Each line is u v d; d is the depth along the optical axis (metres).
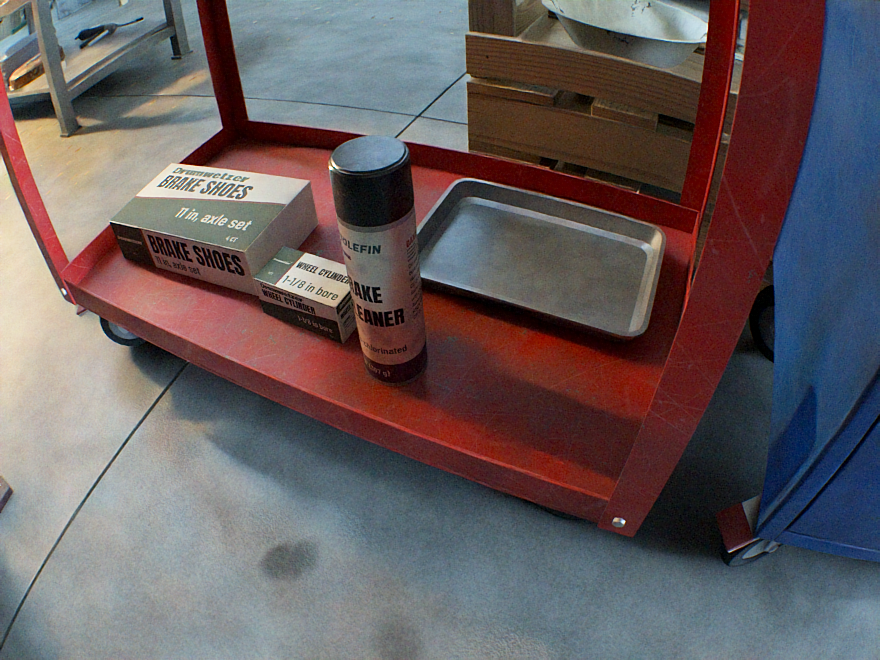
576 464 0.516
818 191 0.474
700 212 0.711
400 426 0.511
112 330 0.802
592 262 0.699
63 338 0.861
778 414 0.478
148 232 0.699
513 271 0.694
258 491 0.662
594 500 0.455
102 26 1.818
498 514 0.630
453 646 0.525
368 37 1.733
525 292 0.669
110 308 0.657
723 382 0.728
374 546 0.611
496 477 0.495
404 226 0.464
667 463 0.375
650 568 0.563
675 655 0.484
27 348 0.849
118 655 0.495
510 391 0.579
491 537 0.611
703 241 0.829
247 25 2.040
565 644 0.515
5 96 0.505
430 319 0.652
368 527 0.627
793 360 0.474
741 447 0.654
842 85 0.381
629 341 0.613
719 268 0.257
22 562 0.564
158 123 1.425
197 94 1.536
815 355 0.407
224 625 0.540
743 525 0.458
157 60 1.897
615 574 0.564
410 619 0.549
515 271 0.694
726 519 0.470
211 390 0.772
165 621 0.537
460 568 0.587
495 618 0.544
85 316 0.895
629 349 0.605
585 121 0.791
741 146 0.210
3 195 1.306
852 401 0.295
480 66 0.803
